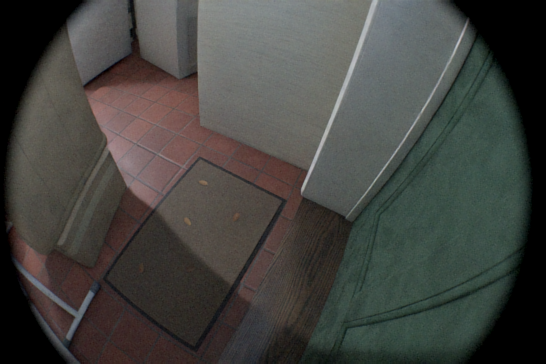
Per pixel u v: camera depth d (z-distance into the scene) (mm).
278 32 637
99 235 716
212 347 625
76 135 546
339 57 623
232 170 1014
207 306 696
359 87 547
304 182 960
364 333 402
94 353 501
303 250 854
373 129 619
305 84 750
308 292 768
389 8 350
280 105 861
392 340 296
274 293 754
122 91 1259
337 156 754
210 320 672
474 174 271
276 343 657
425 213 408
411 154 577
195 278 742
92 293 610
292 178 1033
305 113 841
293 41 644
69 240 534
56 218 498
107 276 679
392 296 365
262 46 699
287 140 978
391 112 553
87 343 514
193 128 1125
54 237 488
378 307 393
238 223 878
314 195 948
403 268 401
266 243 856
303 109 832
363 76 518
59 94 417
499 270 145
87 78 1226
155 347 585
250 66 780
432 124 481
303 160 1023
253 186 977
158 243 786
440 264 270
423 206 428
